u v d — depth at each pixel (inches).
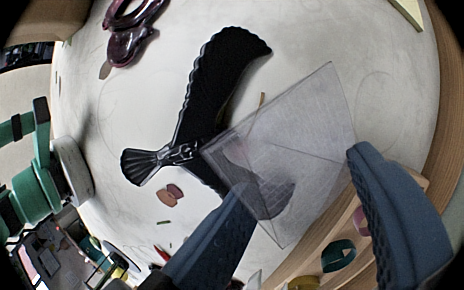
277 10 3.35
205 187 5.86
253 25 3.68
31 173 3.42
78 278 34.35
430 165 2.97
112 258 12.19
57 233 50.14
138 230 8.40
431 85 2.23
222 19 3.75
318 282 6.00
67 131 7.13
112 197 7.80
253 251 6.80
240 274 7.98
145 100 5.12
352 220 4.83
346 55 3.39
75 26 3.67
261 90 4.34
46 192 4.12
